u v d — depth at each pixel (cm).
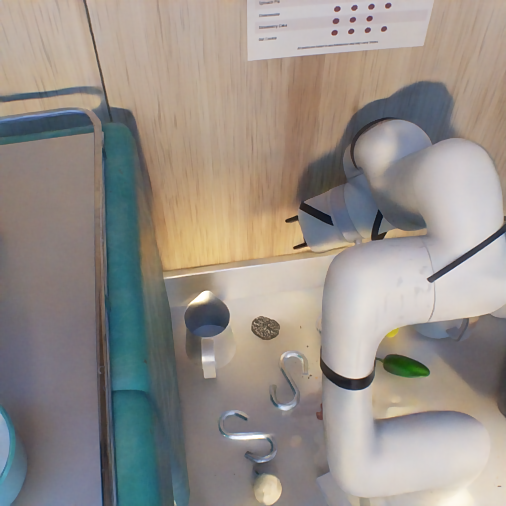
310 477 87.2
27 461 40.1
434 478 59.6
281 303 104.5
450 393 94.7
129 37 63.0
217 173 81.9
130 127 73.0
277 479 83.7
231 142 77.8
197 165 80.1
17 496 39.2
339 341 53.7
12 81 64.7
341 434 57.1
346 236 78.8
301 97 73.6
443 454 59.3
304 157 82.1
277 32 65.2
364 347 53.1
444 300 52.2
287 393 94.9
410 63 71.8
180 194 84.0
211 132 75.8
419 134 65.2
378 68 71.8
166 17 61.9
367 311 51.8
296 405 92.8
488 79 75.7
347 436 56.7
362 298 51.7
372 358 54.6
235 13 62.9
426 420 61.7
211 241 93.6
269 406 93.7
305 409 93.4
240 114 74.2
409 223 64.5
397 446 59.5
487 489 85.7
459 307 52.9
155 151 76.8
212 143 77.4
